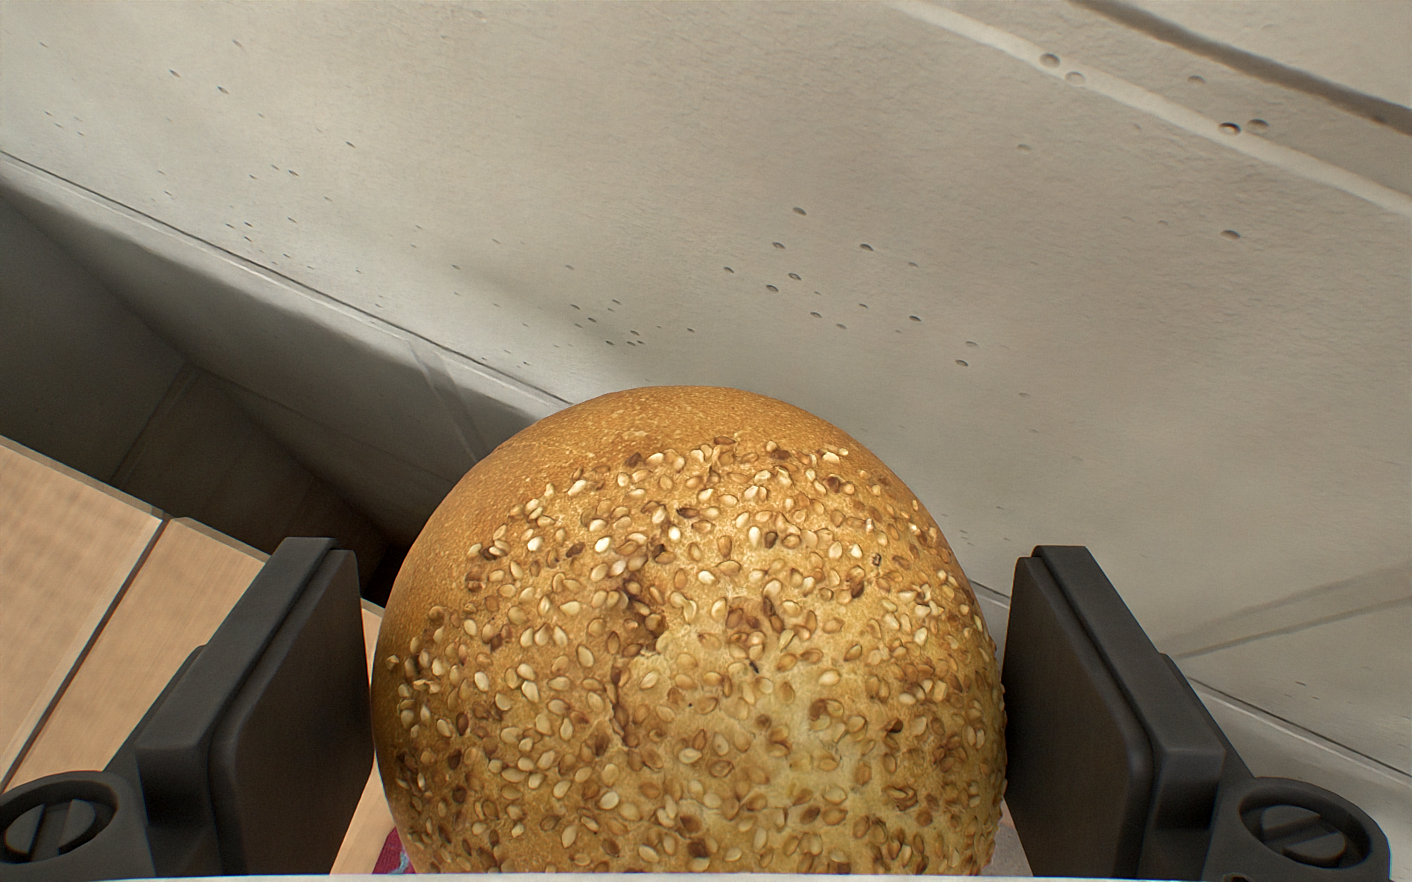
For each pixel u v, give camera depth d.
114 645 0.250
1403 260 0.133
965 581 0.135
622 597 0.118
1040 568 0.127
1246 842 0.089
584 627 0.117
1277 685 0.299
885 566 0.123
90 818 0.089
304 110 0.229
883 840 0.114
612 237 0.221
